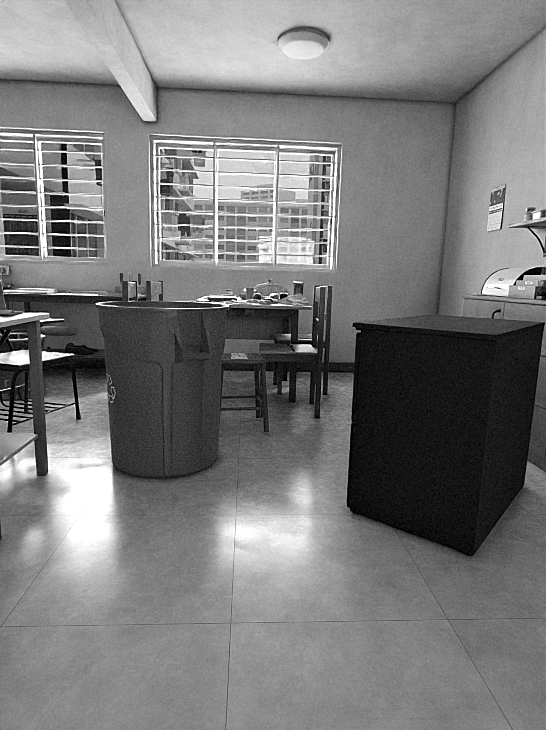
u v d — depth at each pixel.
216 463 2.390
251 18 3.136
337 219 4.668
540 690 1.100
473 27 3.170
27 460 2.361
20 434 2.139
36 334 2.074
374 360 1.772
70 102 4.305
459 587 1.466
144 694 1.060
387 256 4.709
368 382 1.799
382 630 1.275
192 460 2.229
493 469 1.688
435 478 1.677
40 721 0.989
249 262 4.754
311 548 1.656
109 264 4.570
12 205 4.479
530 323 1.988
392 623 1.303
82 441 2.651
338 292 4.743
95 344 4.695
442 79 3.989
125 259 4.571
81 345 4.451
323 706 1.043
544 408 2.374
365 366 1.799
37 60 3.846
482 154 3.964
